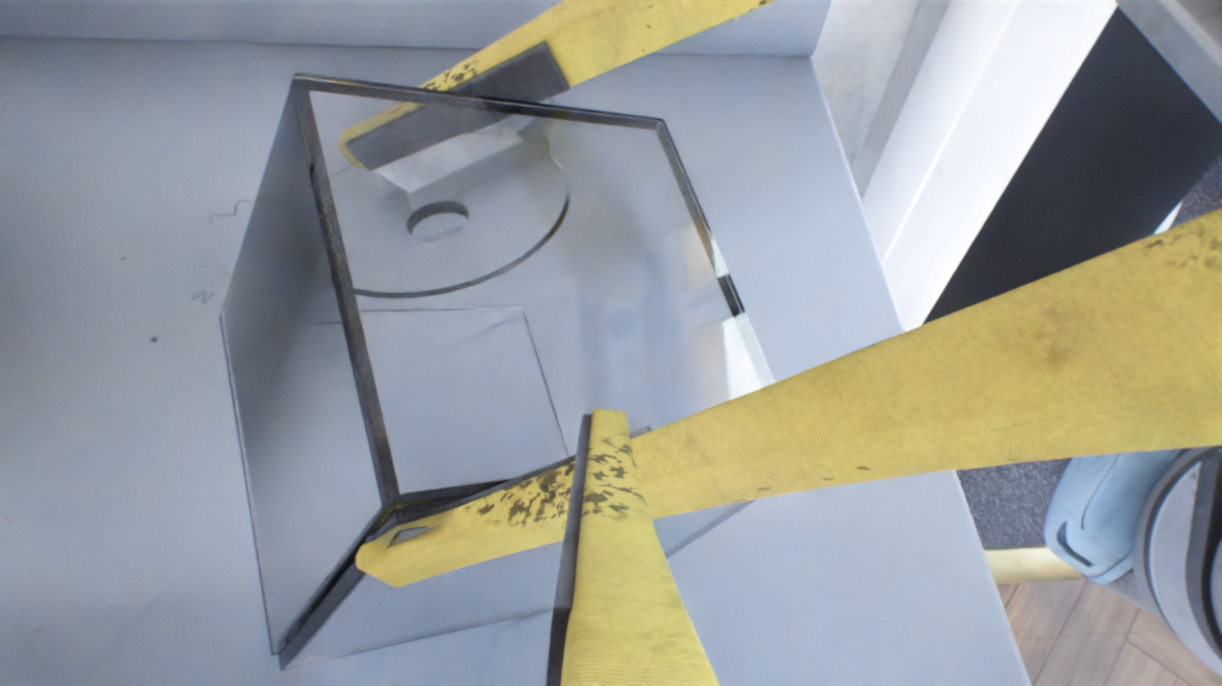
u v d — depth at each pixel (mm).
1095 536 298
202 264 296
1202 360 99
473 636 235
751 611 247
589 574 60
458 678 229
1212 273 103
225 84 346
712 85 376
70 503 245
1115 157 1007
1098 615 1231
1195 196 1754
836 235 333
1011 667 245
